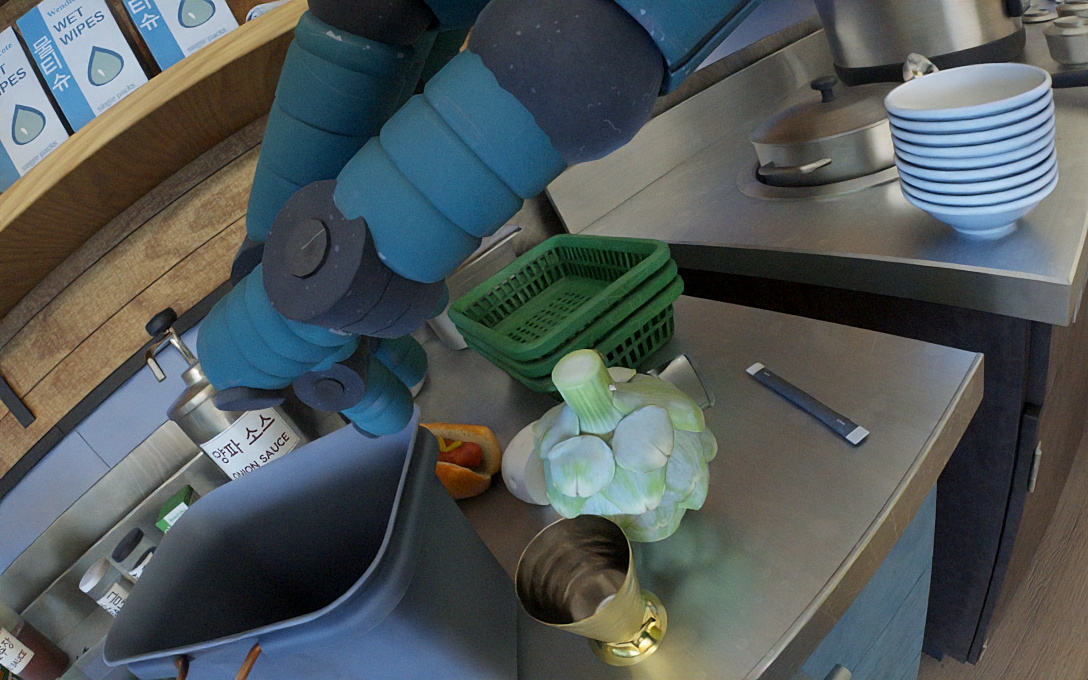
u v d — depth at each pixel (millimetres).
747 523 268
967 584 538
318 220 53
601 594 253
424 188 50
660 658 227
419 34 59
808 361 347
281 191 65
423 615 192
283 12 360
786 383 332
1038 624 657
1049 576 706
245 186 602
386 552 175
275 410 545
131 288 552
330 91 57
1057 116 429
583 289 549
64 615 538
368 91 59
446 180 50
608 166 848
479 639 226
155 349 418
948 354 283
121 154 360
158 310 577
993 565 484
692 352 426
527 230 859
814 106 596
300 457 274
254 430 518
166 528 503
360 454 265
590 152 54
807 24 1104
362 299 54
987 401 385
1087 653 557
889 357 309
